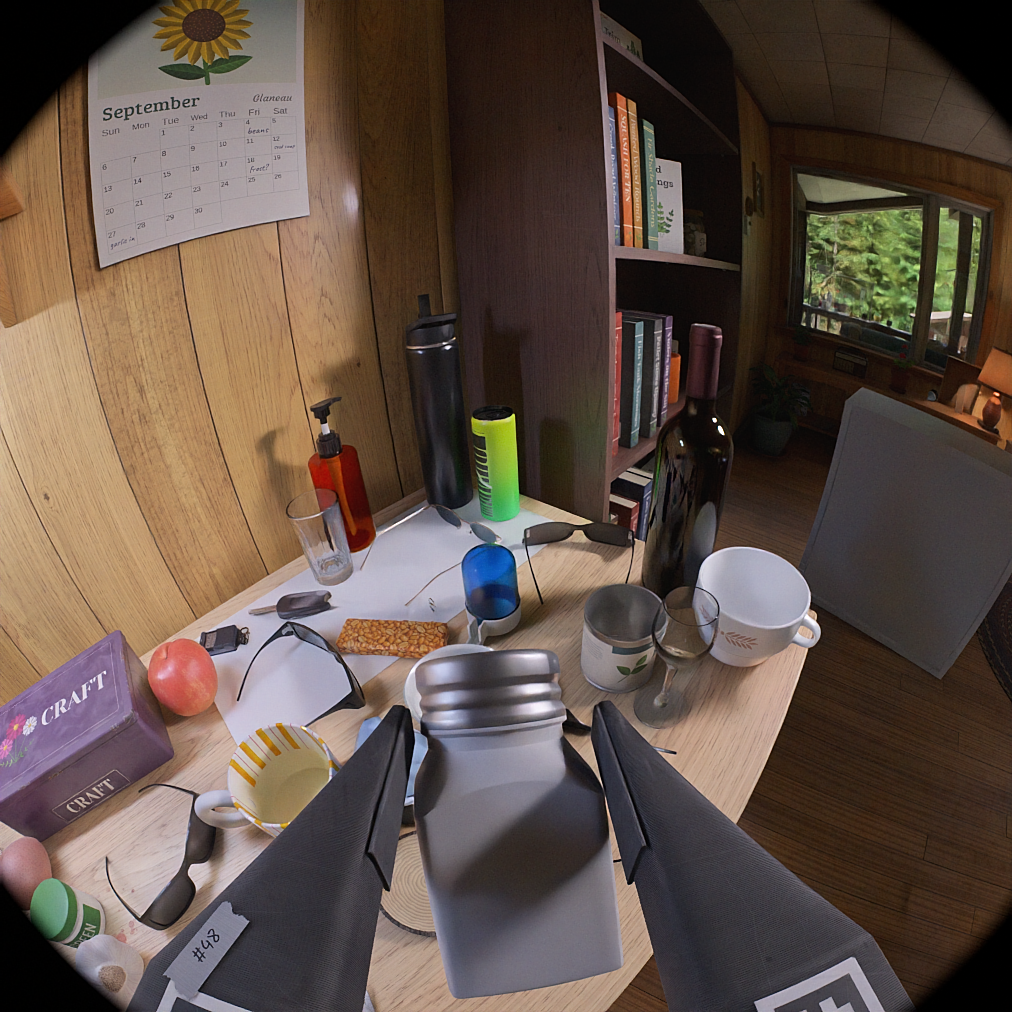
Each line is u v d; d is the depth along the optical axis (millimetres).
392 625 460
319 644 442
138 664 358
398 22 345
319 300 511
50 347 252
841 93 1092
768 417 2395
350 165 444
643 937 198
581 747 347
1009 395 1336
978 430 1594
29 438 261
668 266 1077
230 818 248
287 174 383
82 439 319
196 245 348
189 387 416
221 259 381
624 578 530
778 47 900
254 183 358
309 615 487
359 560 580
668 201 651
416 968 183
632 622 432
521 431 732
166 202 288
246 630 467
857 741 915
